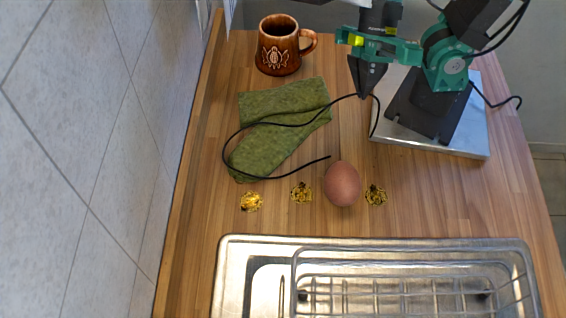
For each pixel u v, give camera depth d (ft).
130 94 1.394
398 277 1.907
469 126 2.457
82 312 1.052
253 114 2.471
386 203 2.210
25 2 0.752
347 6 4.186
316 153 2.381
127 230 1.408
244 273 1.965
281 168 2.318
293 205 2.190
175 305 1.839
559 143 5.945
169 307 1.738
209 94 2.500
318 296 1.931
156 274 1.745
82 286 1.060
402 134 2.405
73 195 1.018
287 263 2.017
